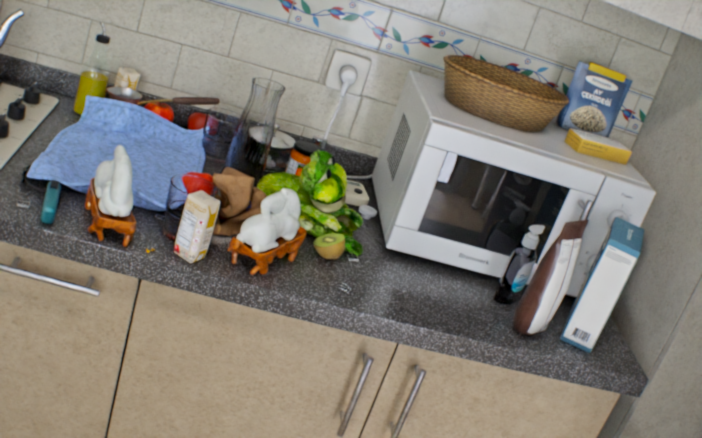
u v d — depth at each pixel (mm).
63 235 1252
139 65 1775
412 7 1761
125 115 1652
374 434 1492
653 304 1655
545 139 1613
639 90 1868
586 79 1722
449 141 1478
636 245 1407
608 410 1507
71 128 1614
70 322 1361
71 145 1543
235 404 1447
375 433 1491
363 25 1771
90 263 1274
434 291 1490
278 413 1460
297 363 1419
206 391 1432
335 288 1384
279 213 1364
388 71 1816
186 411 1448
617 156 1633
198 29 1752
